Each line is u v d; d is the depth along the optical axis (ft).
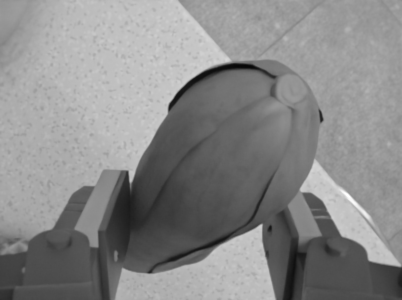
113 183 0.386
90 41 0.969
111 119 0.984
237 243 1.015
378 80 3.948
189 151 0.293
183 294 1.023
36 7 0.959
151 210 0.376
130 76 0.977
